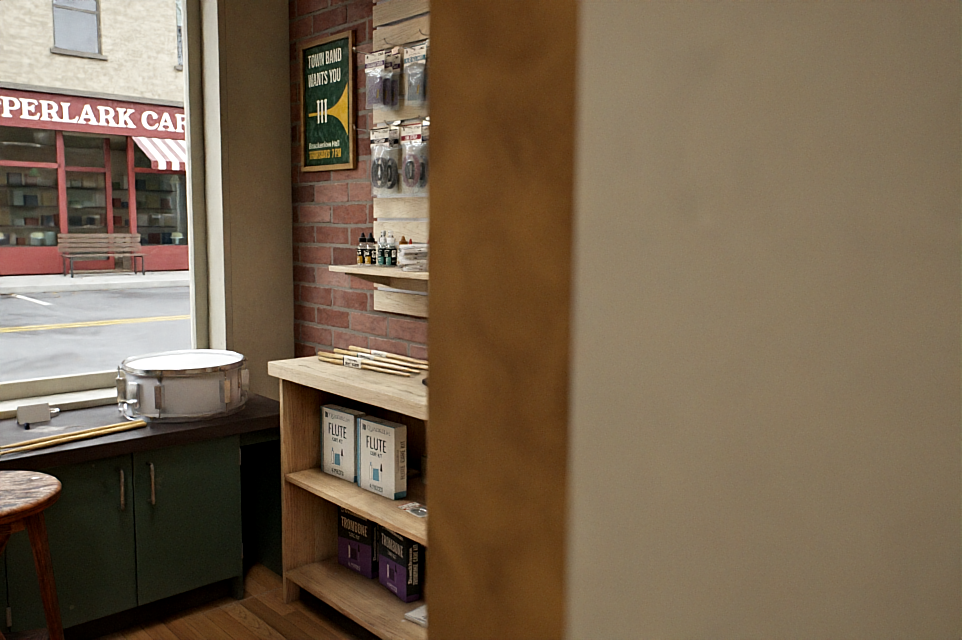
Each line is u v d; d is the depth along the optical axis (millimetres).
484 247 233
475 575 246
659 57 112
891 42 90
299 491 2570
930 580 90
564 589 219
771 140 101
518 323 225
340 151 2817
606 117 119
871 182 92
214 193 2945
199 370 2458
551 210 213
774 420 103
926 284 89
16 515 1684
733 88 104
